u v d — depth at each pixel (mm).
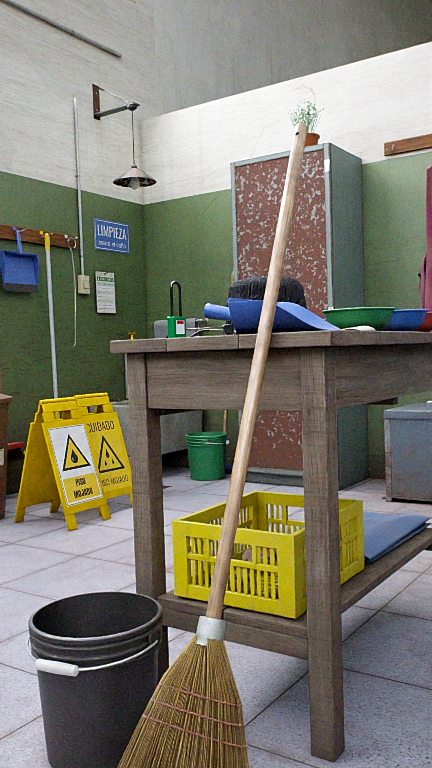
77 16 4486
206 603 1502
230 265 4639
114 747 1295
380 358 1531
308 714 1501
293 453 3964
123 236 4836
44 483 3421
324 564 1309
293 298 1748
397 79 3959
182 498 3776
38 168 4219
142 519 1549
